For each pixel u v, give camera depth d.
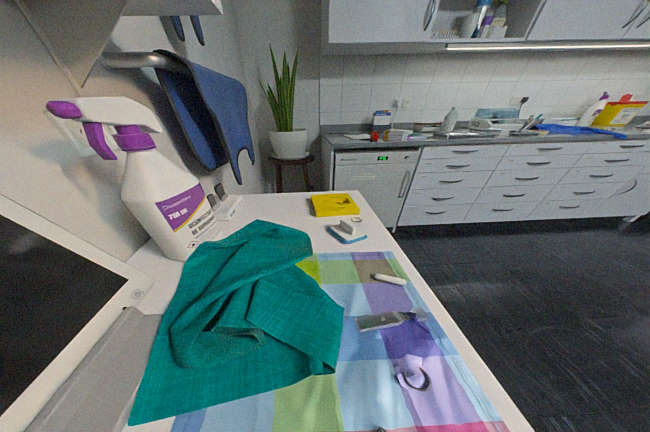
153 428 0.158
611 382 0.784
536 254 1.432
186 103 0.487
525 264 1.348
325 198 0.492
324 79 1.401
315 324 0.216
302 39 1.264
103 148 0.206
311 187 1.950
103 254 0.226
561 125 1.388
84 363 0.172
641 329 0.959
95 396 0.168
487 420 0.158
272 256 0.322
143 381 0.178
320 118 1.565
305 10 1.181
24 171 0.232
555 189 1.471
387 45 1.117
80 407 0.162
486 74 1.430
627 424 0.683
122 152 0.364
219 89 0.550
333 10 0.972
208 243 0.327
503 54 1.360
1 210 0.171
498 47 1.126
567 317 1.019
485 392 0.173
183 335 0.200
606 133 1.212
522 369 0.828
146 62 0.342
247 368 0.191
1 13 0.223
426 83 1.448
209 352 0.195
